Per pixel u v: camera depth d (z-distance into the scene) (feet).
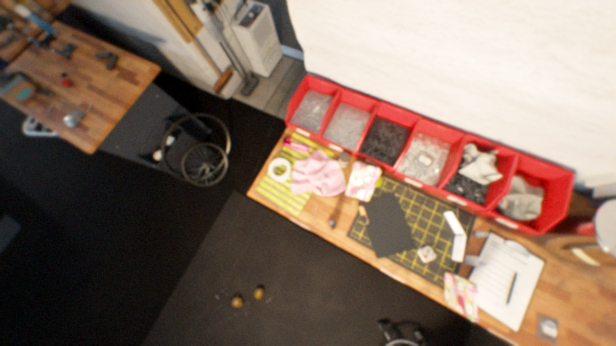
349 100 3.463
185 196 6.487
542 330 2.503
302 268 5.518
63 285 6.094
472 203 2.820
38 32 5.404
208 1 5.023
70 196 6.953
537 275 2.656
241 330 5.249
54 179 7.223
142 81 4.395
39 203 7.003
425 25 1.685
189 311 5.508
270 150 6.650
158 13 4.464
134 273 5.958
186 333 5.363
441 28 1.648
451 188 2.926
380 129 3.394
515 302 2.599
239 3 6.143
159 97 5.053
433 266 2.813
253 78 7.389
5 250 6.628
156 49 6.279
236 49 6.763
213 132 7.083
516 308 2.581
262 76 7.558
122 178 6.940
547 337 2.479
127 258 6.109
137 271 5.966
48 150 7.626
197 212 6.291
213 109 7.364
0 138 8.054
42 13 5.484
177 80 7.945
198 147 5.915
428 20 1.626
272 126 6.901
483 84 2.018
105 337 5.544
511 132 2.567
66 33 5.141
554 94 1.760
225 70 6.531
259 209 6.111
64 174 7.239
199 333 5.331
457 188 2.912
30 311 5.976
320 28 2.327
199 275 5.749
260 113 7.101
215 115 7.279
